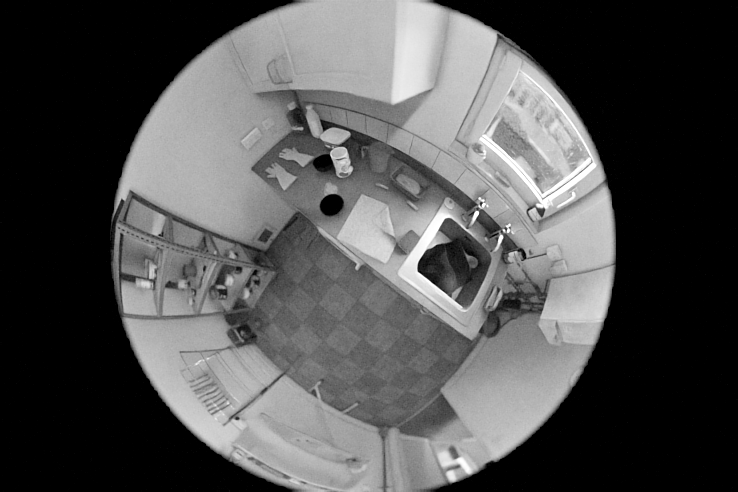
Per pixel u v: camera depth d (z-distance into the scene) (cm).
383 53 13.5
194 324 78.4
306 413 90.5
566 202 19.1
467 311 62.2
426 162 70.7
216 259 70.4
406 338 141.6
